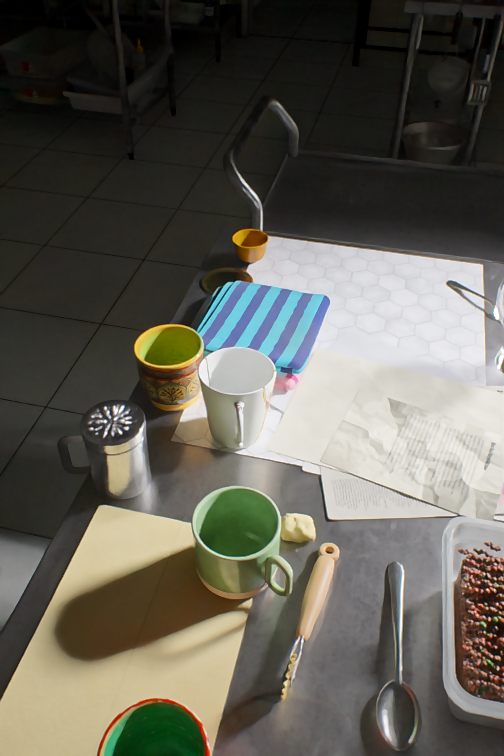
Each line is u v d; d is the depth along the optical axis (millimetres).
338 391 926
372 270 1156
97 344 2384
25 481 1924
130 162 3486
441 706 620
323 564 711
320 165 1557
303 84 4373
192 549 739
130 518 768
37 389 2209
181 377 850
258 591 689
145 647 656
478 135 3785
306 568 725
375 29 4876
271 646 660
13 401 2166
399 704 619
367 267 1163
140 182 3319
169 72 3787
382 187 1477
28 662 644
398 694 624
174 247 2871
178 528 758
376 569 724
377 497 795
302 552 739
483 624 611
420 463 829
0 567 1717
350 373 954
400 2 4777
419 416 890
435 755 589
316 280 1132
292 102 4135
